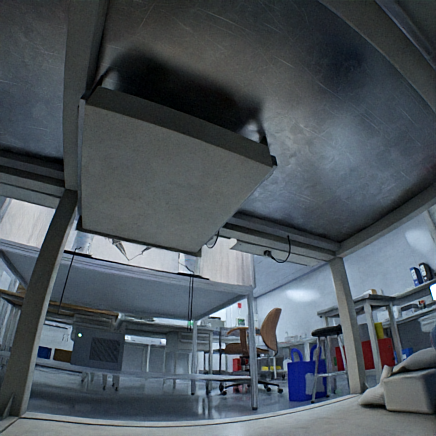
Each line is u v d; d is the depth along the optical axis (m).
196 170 0.515
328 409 0.626
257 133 0.610
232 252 2.456
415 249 3.481
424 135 0.561
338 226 0.991
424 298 3.085
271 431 0.460
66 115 0.487
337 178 0.743
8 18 0.334
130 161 0.490
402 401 0.433
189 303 2.244
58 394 1.393
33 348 0.468
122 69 0.457
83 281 1.787
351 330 0.932
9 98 0.474
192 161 0.493
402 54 0.347
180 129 0.439
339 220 0.952
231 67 0.462
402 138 0.584
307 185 0.777
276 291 6.788
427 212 1.561
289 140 0.625
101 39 0.394
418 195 0.785
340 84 0.476
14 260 1.490
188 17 0.372
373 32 0.324
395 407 0.442
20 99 0.482
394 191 0.784
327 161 0.683
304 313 5.576
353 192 0.800
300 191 0.804
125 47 0.416
